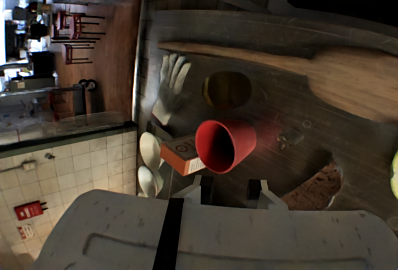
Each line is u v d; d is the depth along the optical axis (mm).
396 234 271
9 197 1707
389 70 245
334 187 345
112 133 2335
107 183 2542
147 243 100
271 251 94
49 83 6041
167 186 756
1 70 6067
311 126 373
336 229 103
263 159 461
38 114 6894
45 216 2064
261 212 121
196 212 122
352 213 113
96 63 3298
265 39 408
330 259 86
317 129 365
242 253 95
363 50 273
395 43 245
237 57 434
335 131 341
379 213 294
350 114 318
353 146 321
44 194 1987
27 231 1939
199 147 468
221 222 114
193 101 589
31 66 5780
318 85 325
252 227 110
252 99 456
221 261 93
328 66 309
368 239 92
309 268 85
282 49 387
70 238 97
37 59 5800
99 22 3023
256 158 473
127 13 2360
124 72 2601
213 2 1461
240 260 93
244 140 416
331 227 105
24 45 7750
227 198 557
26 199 1849
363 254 84
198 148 466
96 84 3366
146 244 99
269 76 418
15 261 1899
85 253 92
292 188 419
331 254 88
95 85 3356
